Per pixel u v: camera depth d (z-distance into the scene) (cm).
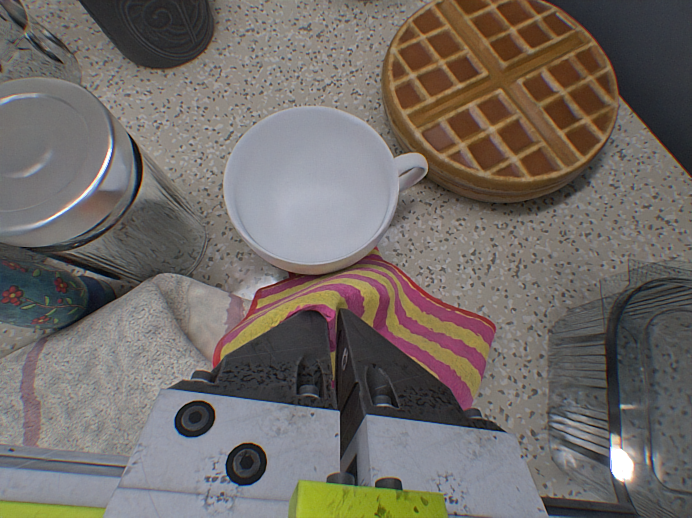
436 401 10.4
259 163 23.9
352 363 11.2
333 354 17.6
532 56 27.1
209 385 8.7
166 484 6.7
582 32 27.7
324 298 14.3
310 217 26.2
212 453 7.3
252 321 15.7
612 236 27.3
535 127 25.6
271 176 25.3
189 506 6.4
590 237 27.2
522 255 26.7
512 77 26.8
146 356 19.1
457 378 18.6
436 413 9.8
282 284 24.4
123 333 19.7
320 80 30.3
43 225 13.6
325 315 13.8
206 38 30.0
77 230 14.7
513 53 27.1
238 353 10.3
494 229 27.2
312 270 20.2
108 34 27.2
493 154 24.7
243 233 19.6
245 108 29.3
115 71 29.8
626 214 27.9
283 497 7.0
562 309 25.7
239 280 25.5
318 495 6.2
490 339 22.1
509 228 27.2
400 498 6.5
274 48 31.0
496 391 24.0
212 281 25.4
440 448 8.7
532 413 23.7
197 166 27.7
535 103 25.7
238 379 9.2
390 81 25.8
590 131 25.4
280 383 9.5
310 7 32.4
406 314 22.5
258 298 23.5
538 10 28.3
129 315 19.9
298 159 25.6
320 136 24.2
